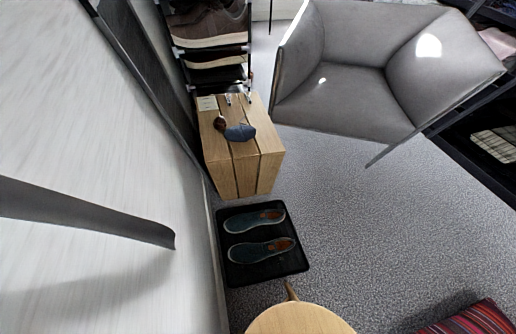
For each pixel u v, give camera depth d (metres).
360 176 1.169
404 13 0.911
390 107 0.860
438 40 0.781
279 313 0.453
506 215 1.047
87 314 0.168
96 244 0.191
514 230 1.000
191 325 0.395
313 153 1.268
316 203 1.055
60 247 0.155
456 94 0.675
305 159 1.236
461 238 0.966
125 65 0.356
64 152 0.180
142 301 0.247
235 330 0.735
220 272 0.823
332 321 0.448
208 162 0.620
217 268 0.772
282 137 1.347
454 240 0.959
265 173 0.800
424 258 0.905
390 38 0.946
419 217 1.023
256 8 2.537
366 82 0.927
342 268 0.868
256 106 0.791
